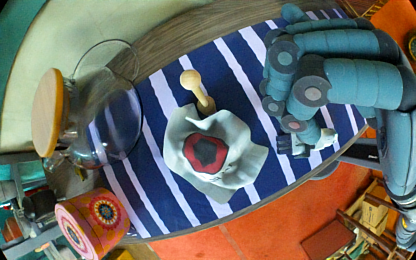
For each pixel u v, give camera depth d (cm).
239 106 17.7
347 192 82.5
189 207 18.3
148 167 18.8
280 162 17.1
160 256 99.9
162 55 19.2
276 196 17.2
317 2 16.2
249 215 92.6
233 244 93.2
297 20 6.8
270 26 17.4
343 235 59.3
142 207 19.0
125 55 19.9
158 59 19.2
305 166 16.7
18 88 8.4
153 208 18.9
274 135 17.3
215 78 18.1
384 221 41.3
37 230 12.3
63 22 8.6
